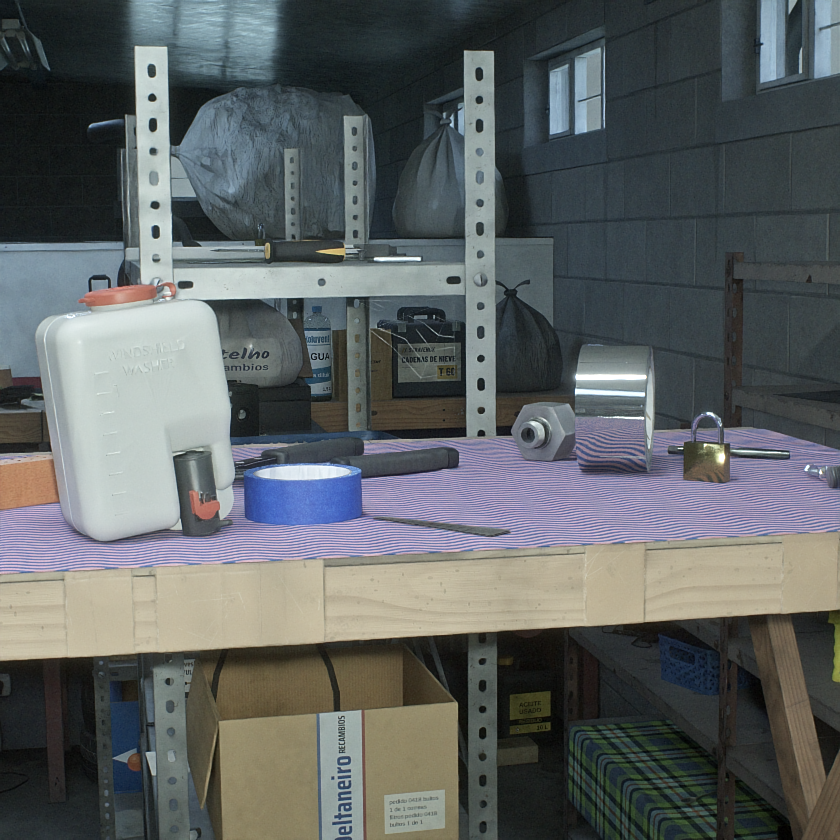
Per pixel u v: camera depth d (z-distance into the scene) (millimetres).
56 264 5443
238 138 5695
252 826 1818
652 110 4702
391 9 6387
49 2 6773
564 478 1423
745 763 3182
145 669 2629
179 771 1745
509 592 1110
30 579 1040
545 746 5595
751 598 1149
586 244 5399
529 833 4767
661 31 4600
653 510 1250
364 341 2643
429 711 1854
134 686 4284
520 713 5593
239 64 8586
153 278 1679
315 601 1081
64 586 1045
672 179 4557
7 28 6795
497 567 1106
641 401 1393
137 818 3838
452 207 5892
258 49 7907
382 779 1849
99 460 1110
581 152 5411
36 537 1159
